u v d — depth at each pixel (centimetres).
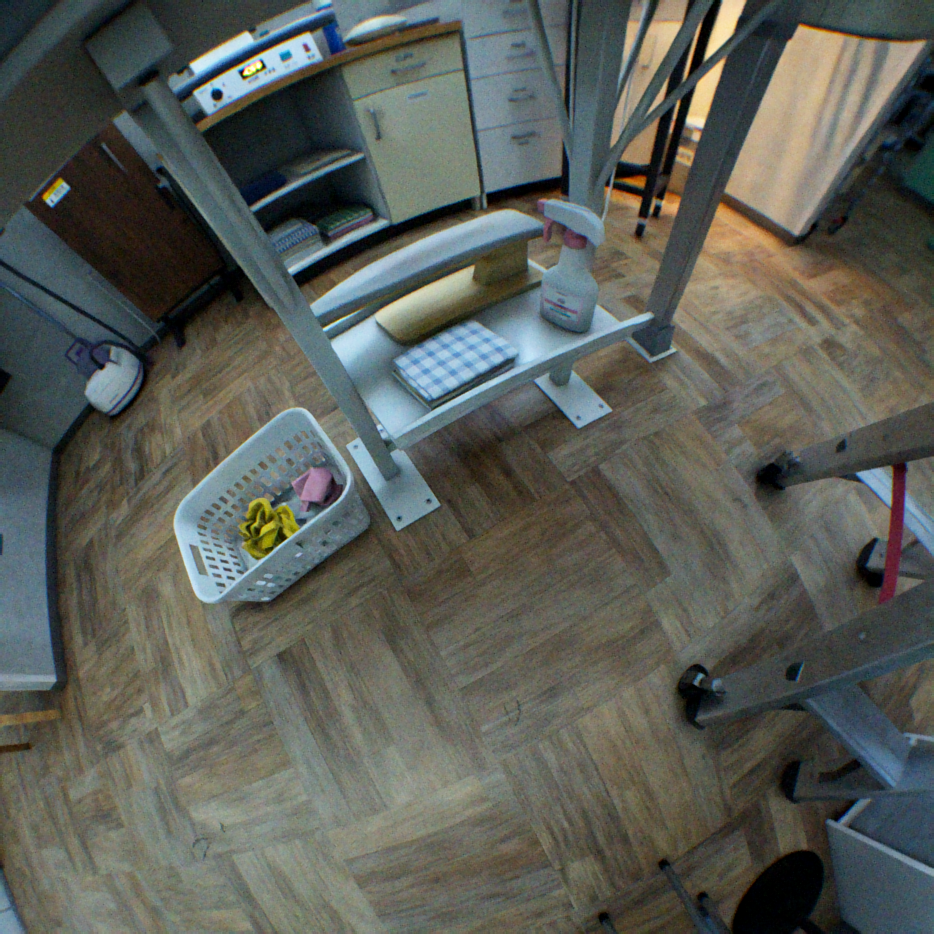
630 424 68.5
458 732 70.0
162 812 88.2
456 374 44.2
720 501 60.1
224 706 86.2
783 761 46.5
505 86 40.6
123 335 113.0
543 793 63.1
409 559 78.5
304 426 72.3
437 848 66.8
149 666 96.5
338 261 104.8
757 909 37.8
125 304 105.1
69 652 113.2
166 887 84.6
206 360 115.0
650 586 63.3
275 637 84.7
